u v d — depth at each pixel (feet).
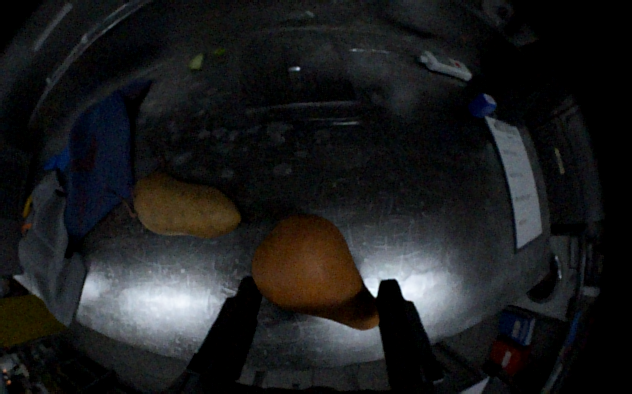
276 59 0.542
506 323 2.138
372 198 0.513
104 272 0.631
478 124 0.446
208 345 0.268
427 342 0.208
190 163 0.588
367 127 0.520
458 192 0.469
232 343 0.278
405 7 0.282
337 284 0.331
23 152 0.711
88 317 0.653
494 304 0.414
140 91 0.636
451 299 0.459
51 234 0.634
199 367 0.226
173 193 0.415
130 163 0.617
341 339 0.507
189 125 0.597
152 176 0.447
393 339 0.275
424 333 0.225
